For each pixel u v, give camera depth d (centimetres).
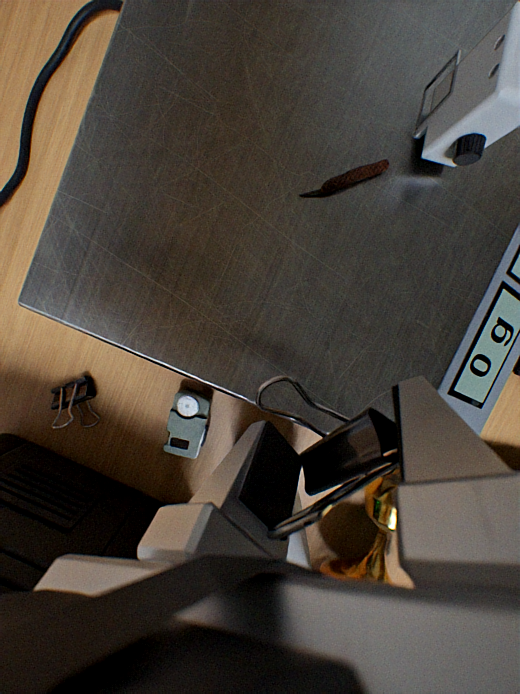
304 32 17.5
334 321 18.8
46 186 24.5
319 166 18.1
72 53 23.7
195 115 18.0
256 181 18.2
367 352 19.0
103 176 18.4
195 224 18.5
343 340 18.9
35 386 25.8
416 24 17.4
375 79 17.7
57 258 18.8
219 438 25.9
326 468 8.0
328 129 17.9
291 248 18.5
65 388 25.2
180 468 26.2
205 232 18.5
